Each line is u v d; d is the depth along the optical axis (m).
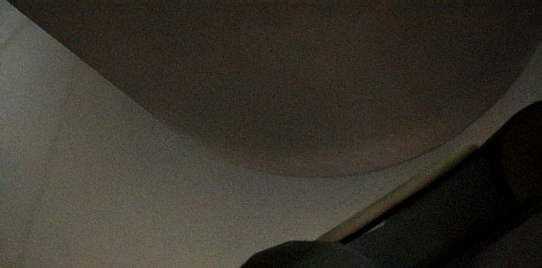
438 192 0.142
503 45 0.407
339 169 0.494
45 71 0.545
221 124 0.406
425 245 0.137
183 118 0.421
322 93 0.351
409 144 0.474
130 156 0.531
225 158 0.510
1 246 0.530
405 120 0.425
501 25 0.374
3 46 0.550
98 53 0.338
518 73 0.500
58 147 0.536
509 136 0.141
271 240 0.515
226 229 0.518
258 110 0.371
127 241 0.523
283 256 0.133
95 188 0.530
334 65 0.322
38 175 0.535
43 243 0.528
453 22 0.327
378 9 0.282
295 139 0.421
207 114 0.391
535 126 0.142
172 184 0.526
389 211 0.143
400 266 0.135
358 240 0.139
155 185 0.527
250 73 0.320
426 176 0.145
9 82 0.546
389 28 0.302
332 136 0.420
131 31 0.286
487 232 0.137
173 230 0.521
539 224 0.139
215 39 0.284
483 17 0.345
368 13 0.282
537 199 0.140
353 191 0.515
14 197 0.534
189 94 0.360
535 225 0.139
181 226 0.521
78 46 0.343
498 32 0.379
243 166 0.517
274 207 0.518
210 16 0.264
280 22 0.273
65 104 0.540
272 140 0.425
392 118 0.414
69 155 0.535
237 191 0.521
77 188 0.531
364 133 0.425
